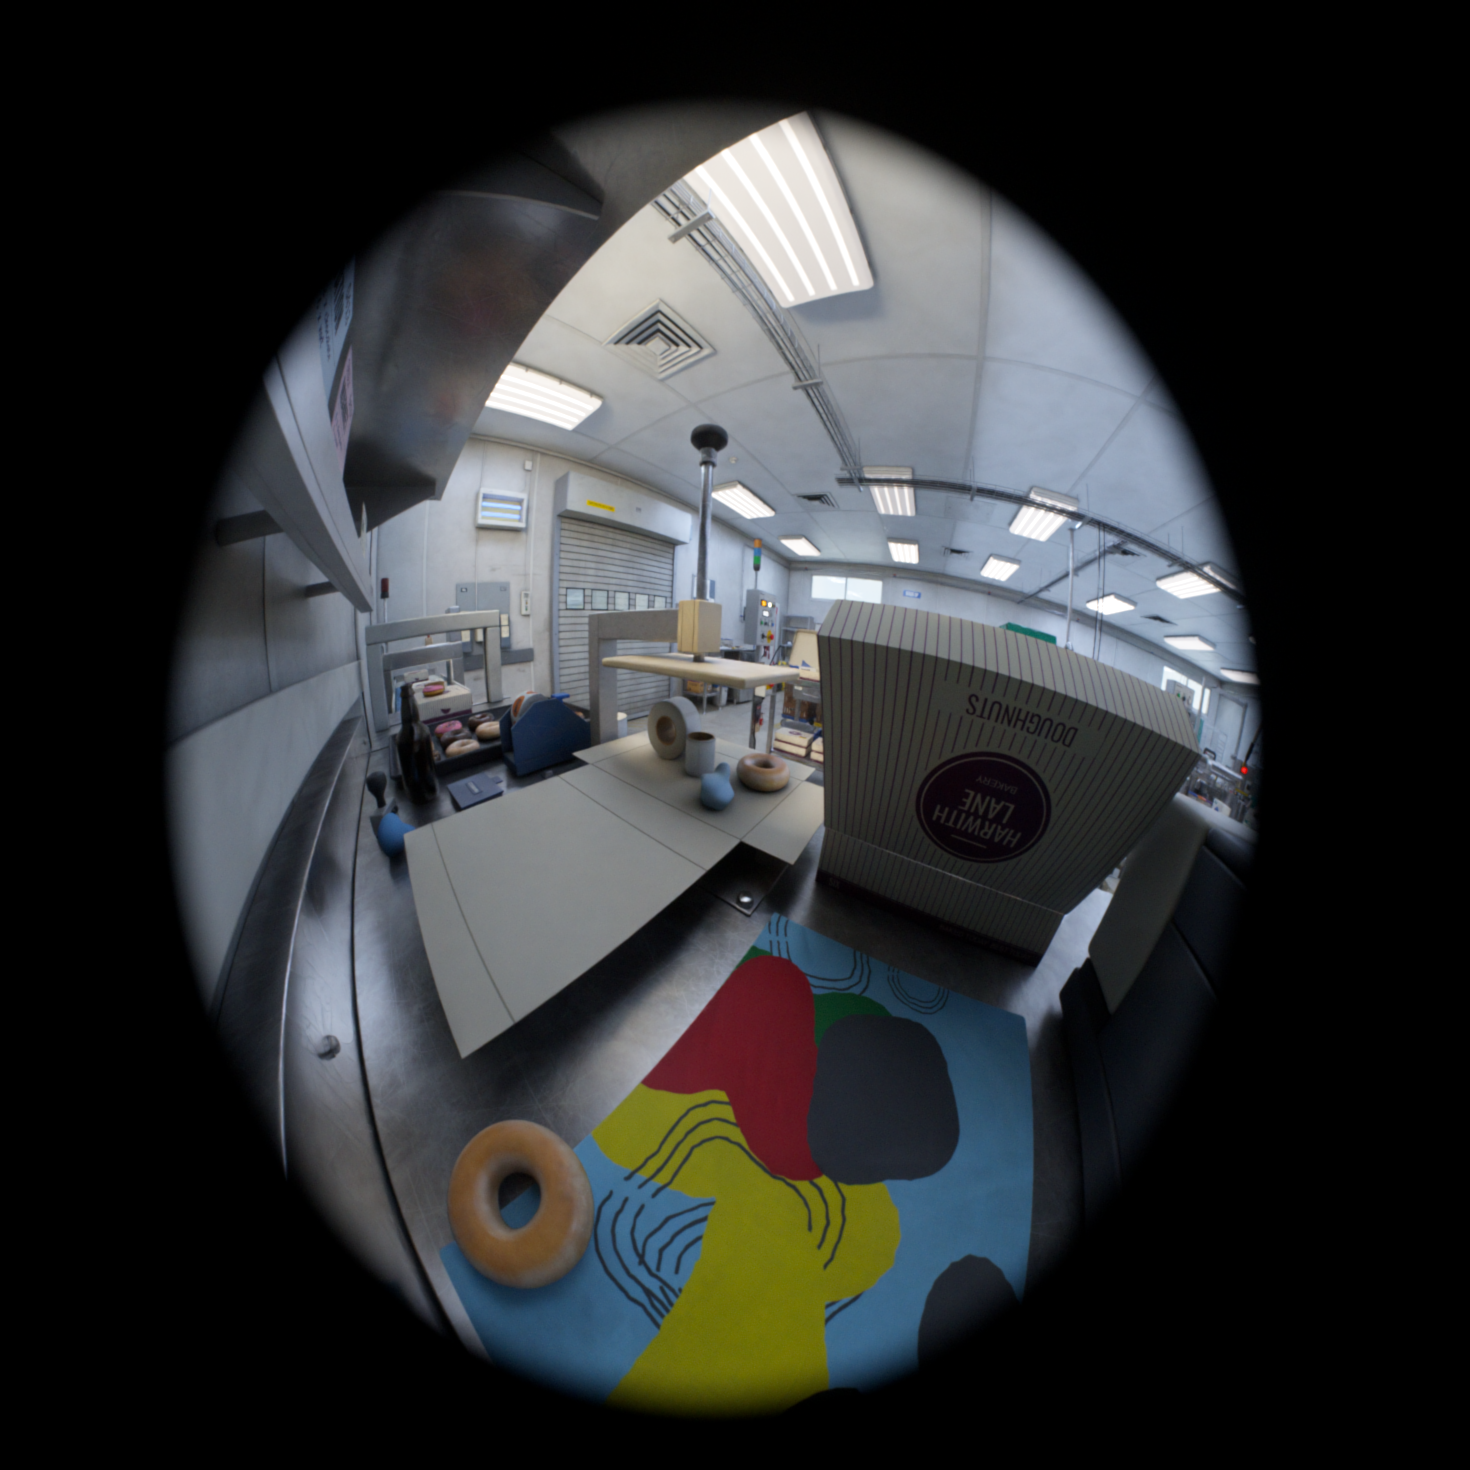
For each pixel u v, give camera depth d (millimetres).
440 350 165
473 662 2699
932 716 198
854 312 968
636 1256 76
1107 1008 96
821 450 2671
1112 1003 91
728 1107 163
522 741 565
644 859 329
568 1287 52
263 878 94
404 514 1717
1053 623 4375
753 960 279
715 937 304
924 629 185
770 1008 234
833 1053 194
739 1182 119
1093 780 125
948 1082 151
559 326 1109
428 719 866
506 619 2882
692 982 256
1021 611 4843
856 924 318
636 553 4074
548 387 1602
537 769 605
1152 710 79
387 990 165
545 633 3351
